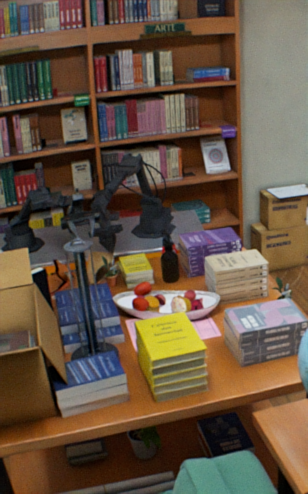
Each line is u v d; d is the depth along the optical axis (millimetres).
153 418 1763
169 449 2442
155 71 3591
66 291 2301
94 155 3643
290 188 4338
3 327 1989
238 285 2321
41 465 2334
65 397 1707
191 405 1798
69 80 3507
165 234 2429
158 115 3580
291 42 3918
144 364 1861
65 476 2286
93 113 3393
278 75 3998
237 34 3478
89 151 3765
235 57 3549
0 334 1996
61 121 3607
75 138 3507
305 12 3848
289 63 3984
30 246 2807
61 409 1721
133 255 2596
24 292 1964
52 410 1729
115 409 1777
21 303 1977
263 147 4207
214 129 3722
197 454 2417
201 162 4082
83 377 1747
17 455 2379
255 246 4397
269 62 3932
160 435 2518
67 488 2228
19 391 1661
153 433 2344
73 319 2111
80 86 3550
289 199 4221
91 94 3337
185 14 3572
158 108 3560
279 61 3953
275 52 3913
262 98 4036
